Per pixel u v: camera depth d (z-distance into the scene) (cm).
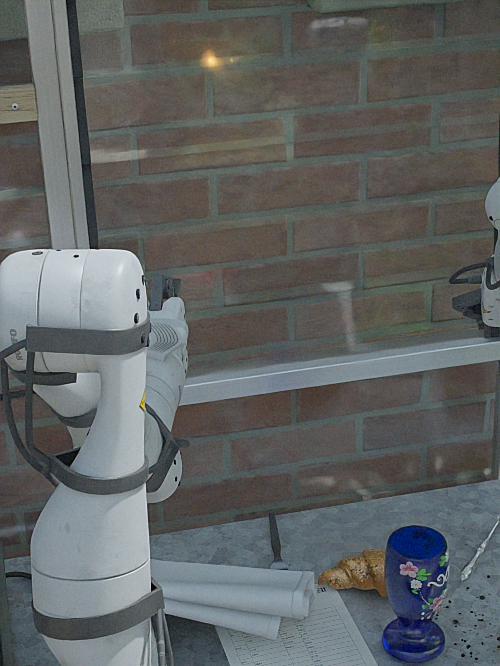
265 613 149.4
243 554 171.6
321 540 173.8
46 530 95.4
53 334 89.9
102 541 94.1
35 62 147.0
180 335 132.5
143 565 97.3
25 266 91.6
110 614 95.2
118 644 96.3
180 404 169.6
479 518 177.2
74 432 108.0
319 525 176.9
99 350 90.3
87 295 90.1
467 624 157.7
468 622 158.0
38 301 90.5
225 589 149.7
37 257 92.4
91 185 155.4
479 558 169.3
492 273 138.5
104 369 91.6
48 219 156.7
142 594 97.4
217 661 153.1
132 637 97.1
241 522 178.0
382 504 180.9
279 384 171.7
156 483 117.7
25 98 146.7
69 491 94.7
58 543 94.4
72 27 146.2
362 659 152.6
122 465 93.7
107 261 91.7
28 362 91.1
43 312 90.2
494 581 164.9
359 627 157.8
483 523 176.1
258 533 175.6
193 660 153.4
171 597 150.3
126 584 95.7
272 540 172.6
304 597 150.3
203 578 154.7
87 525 93.7
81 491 93.5
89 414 104.4
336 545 172.7
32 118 148.0
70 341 90.1
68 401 102.9
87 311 90.0
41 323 90.4
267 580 154.1
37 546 96.0
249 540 174.3
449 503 180.6
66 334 90.0
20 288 90.6
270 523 176.6
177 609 151.0
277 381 171.4
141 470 95.4
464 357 176.7
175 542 174.4
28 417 94.2
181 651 154.9
